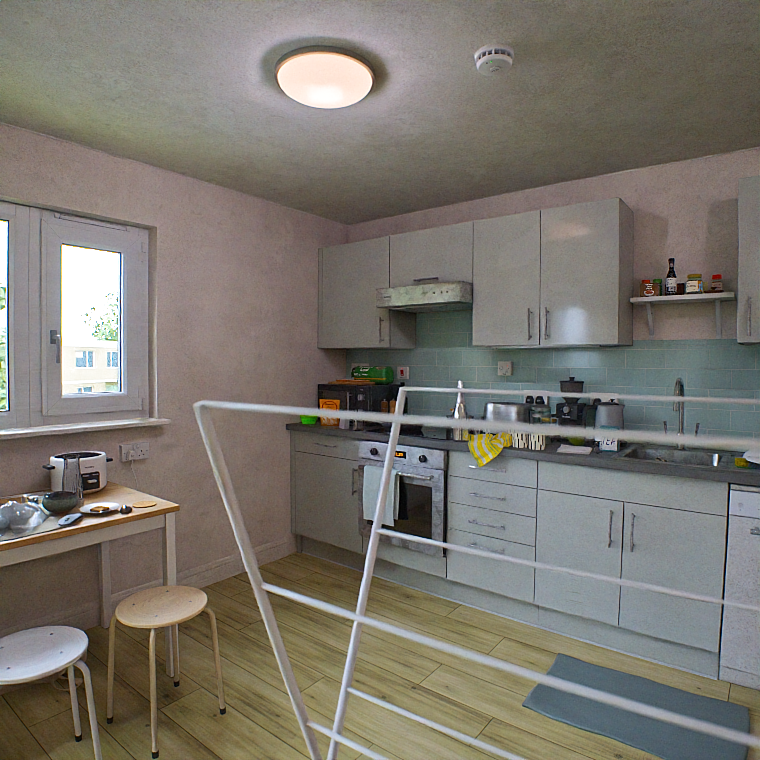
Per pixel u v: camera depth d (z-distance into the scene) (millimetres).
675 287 2502
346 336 3586
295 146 2498
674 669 2184
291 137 2395
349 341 3570
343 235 3956
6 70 1762
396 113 2155
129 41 1628
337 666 2242
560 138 2373
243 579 3151
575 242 2624
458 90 1960
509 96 1998
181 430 2921
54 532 1751
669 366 2647
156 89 1940
